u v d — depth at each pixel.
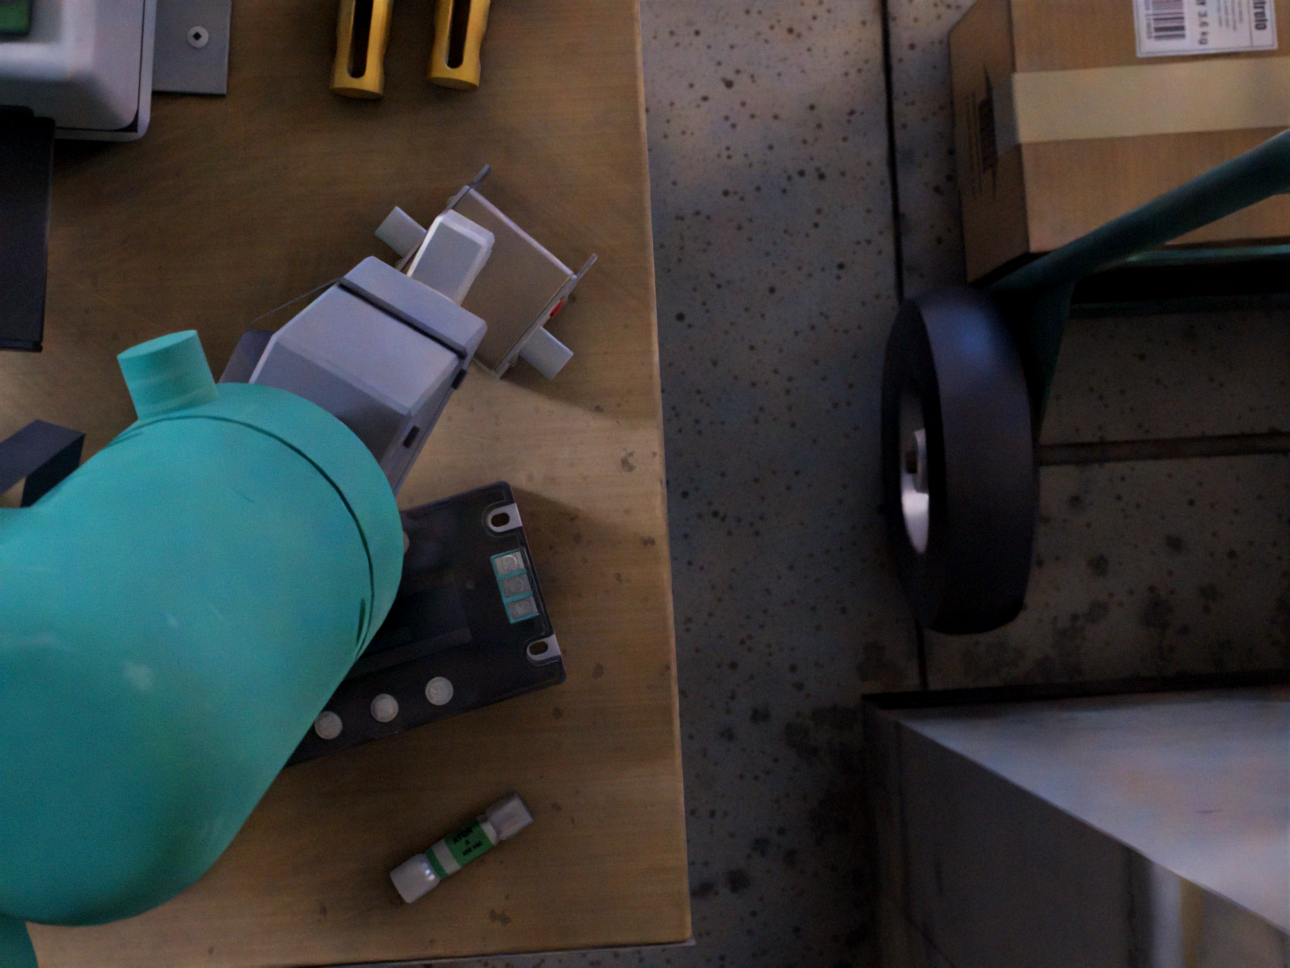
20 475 0.456
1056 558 1.773
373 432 0.538
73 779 0.407
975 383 1.527
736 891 1.755
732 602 1.759
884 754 1.657
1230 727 1.411
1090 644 1.773
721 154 1.767
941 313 1.572
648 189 0.810
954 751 1.372
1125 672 1.774
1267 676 1.718
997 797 1.247
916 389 1.676
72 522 0.428
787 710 1.760
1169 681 1.722
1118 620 1.774
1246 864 0.903
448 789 0.801
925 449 1.620
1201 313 1.783
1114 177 1.554
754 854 1.756
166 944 0.795
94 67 0.692
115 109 0.739
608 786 0.804
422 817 0.800
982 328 1.554
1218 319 1.783
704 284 1.764
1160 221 1.214
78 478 0.463
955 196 1.775
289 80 0.804
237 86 0.803
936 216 1.774
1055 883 1.115
